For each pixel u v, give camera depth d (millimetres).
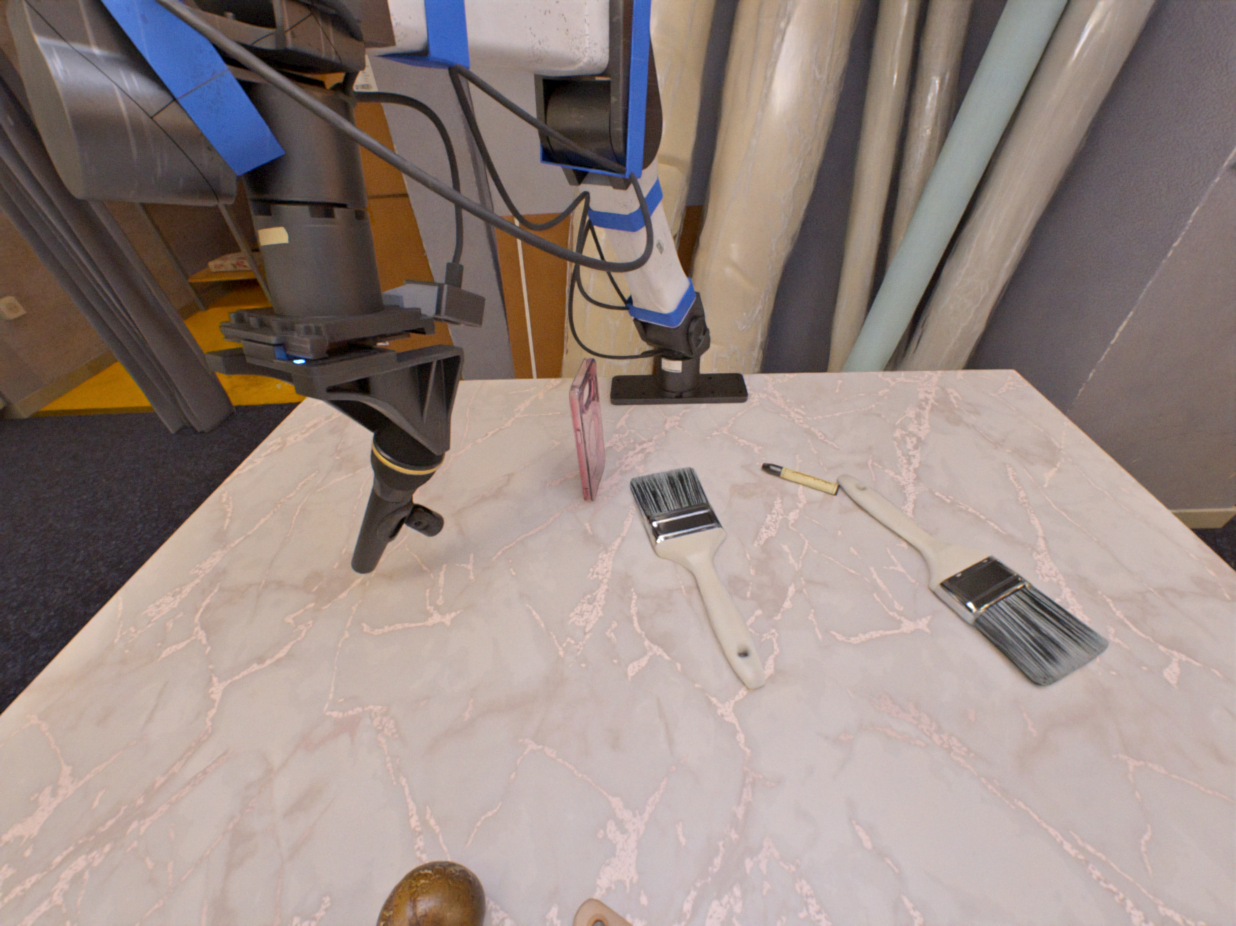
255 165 216
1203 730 343
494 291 1849
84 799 349
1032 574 452
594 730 369
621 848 313
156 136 186
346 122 184
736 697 382
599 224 484
